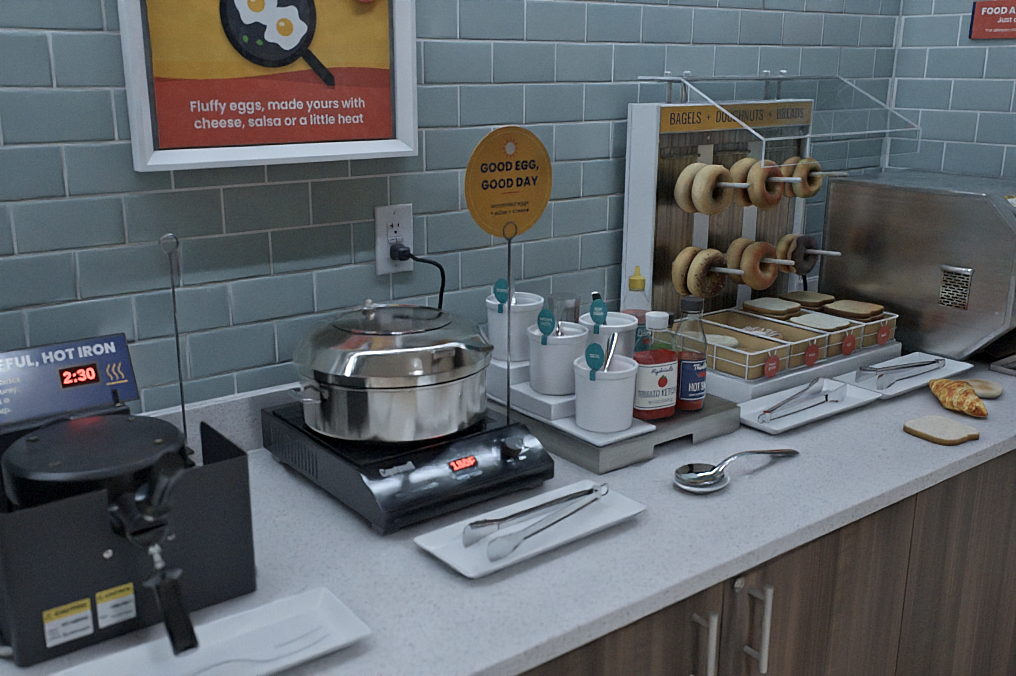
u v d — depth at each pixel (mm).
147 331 1582
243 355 1692
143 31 1475
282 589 1273
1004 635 2059
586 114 2044
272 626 1180
